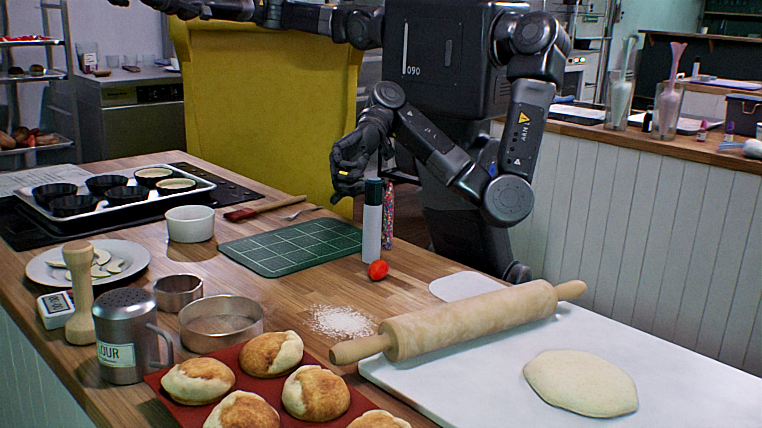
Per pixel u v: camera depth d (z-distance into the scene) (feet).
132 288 2.479
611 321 2.966
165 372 2.303
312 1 12.449
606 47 26.246
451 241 5.416
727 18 31.575
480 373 2.514
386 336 2.529
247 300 2.928
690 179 6.970
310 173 9.684
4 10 11.053
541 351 2.689
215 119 9.193
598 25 25.560
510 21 4.066
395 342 2.496
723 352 7.064
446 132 4.703
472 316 2.664
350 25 4.900
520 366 2.573
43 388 3.038
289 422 2.065
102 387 2.388
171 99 10.942
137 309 2.348
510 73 4.011
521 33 3.998
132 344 2.363
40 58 11.689
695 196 6.966
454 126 4.645
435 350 2.624
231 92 9.097
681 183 7.058
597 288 8.076
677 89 13.128
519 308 2.788
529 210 3.810
